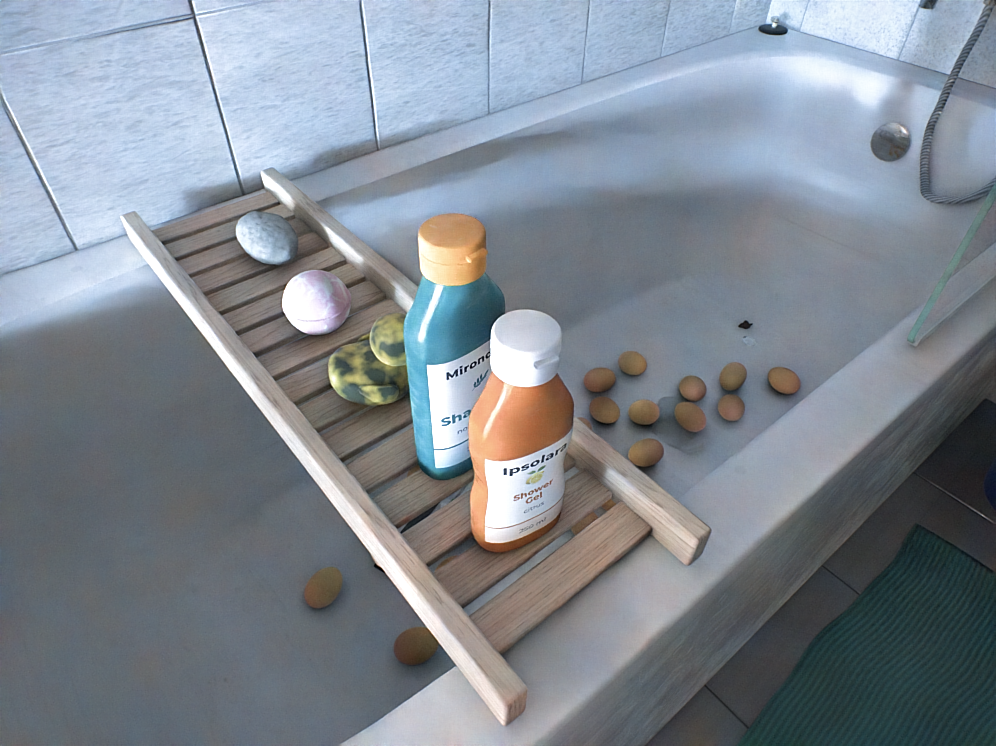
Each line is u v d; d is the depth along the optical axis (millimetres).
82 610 812
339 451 540
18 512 751
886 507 1177
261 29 769
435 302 412
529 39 1020
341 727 795
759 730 906
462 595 451
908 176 1202
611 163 1187
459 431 483
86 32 666
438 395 450
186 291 656
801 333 1309
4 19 621
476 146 980
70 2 645
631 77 1153
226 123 801
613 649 437
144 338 795
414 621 893
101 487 832
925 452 1103
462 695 416
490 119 1028
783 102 1289
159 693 799
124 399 812
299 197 788
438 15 901
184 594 907
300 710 807
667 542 485
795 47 1266
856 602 1040
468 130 999
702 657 732
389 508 501
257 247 711
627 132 1170
